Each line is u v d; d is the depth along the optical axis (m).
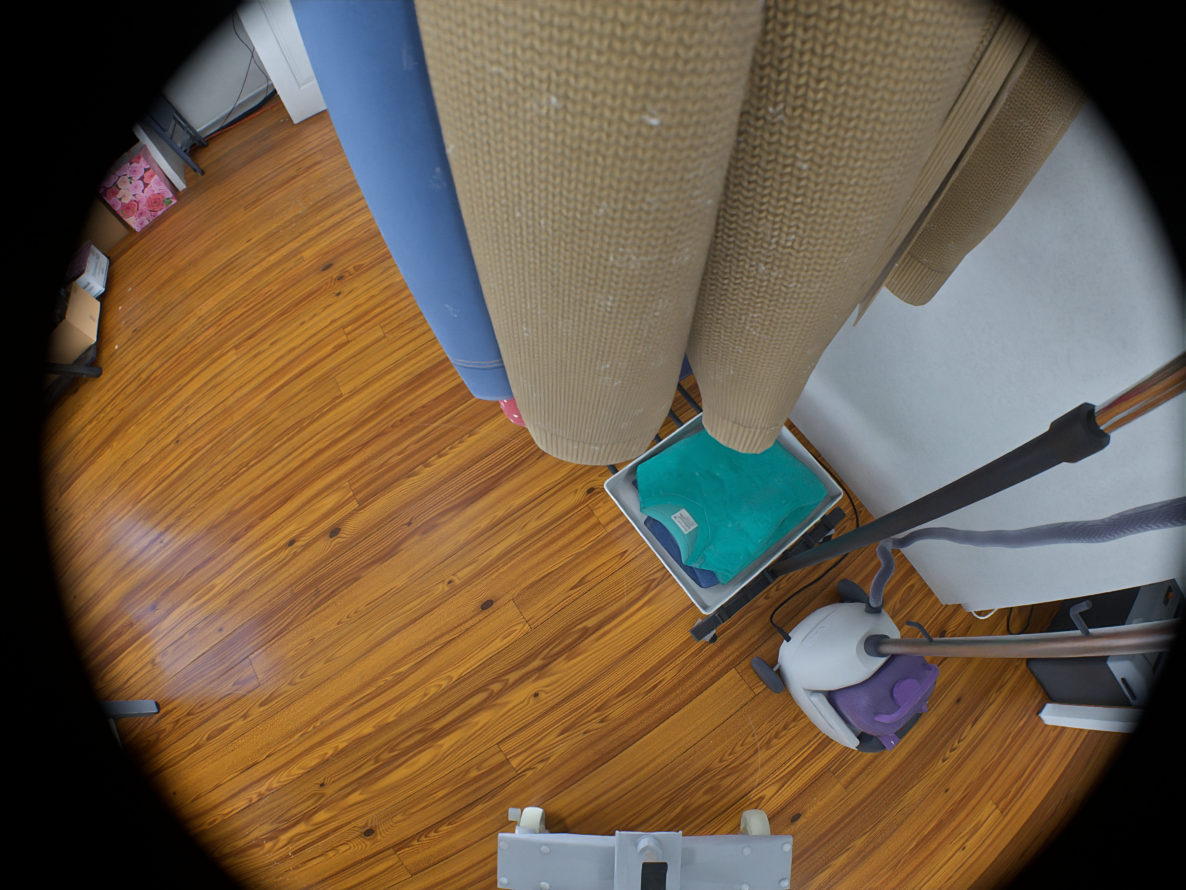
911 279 0.431
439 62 0.108
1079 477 0.564
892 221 0.168
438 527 1.142
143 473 1.182
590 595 1.085
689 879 0.719
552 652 1.034
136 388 1.311
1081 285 0.434
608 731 0.967
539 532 1.141
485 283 0.203
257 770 0.880
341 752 0.921
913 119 0.116
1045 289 0.484
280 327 1.389
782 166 0.144
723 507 0.941
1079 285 0.436
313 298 1.433
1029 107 0.240
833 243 0.168
